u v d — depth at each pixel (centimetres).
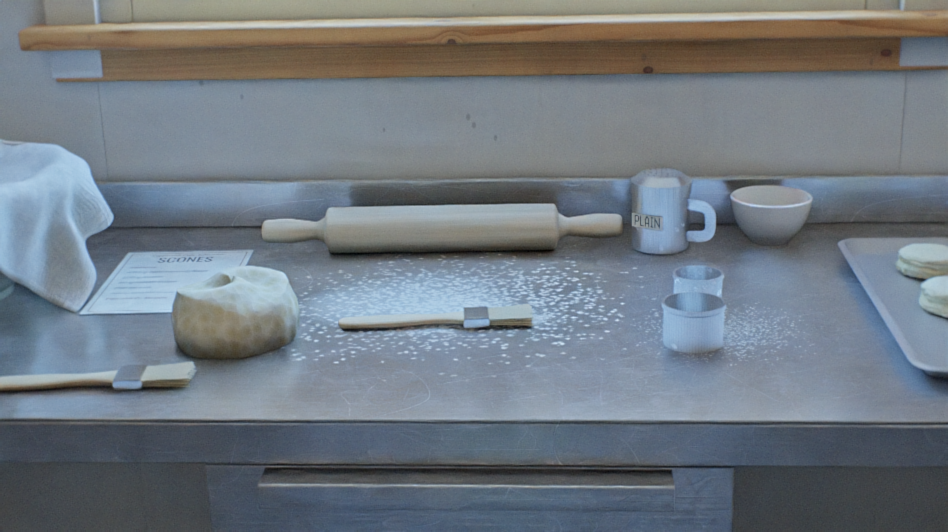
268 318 136.1
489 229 163.4
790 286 151.5
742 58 168.1
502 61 170.1
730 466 121.5
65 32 168.2
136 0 172.1
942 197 171.7
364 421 121.6
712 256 162.2
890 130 171.1
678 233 162.8
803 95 170.5
